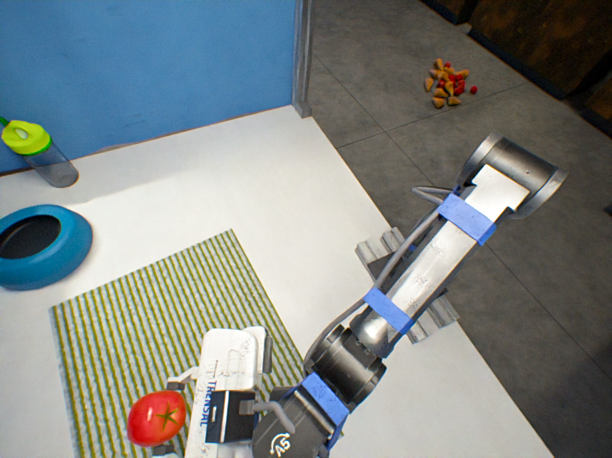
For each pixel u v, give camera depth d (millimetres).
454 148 2254
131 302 664
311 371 341
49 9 605
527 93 2702
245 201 830
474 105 2547
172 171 861
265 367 381
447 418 605
